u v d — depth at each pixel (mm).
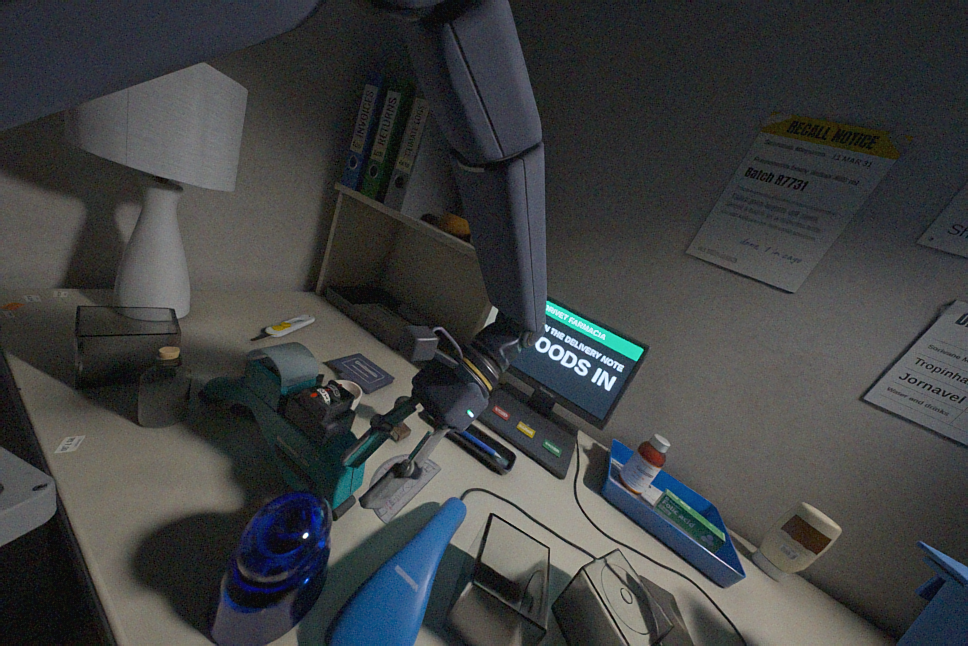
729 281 577
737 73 544
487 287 283
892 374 488
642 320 652
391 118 621
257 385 314
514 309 268
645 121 616
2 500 171
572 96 676
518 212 183
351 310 747
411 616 229
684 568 455
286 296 724
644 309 649
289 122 616
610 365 588
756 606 446
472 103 129
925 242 460
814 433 541
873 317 494
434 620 270
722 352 592
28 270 436
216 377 379
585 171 678
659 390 650
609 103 643
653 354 649
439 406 264
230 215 608
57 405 301
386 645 215
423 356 229
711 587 443
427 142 607
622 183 646
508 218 185
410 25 122
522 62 128
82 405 311
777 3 512
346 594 261
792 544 501
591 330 606
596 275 688
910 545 499
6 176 388
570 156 690
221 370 431
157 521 253
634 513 501
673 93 590
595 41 645
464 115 132
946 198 449
